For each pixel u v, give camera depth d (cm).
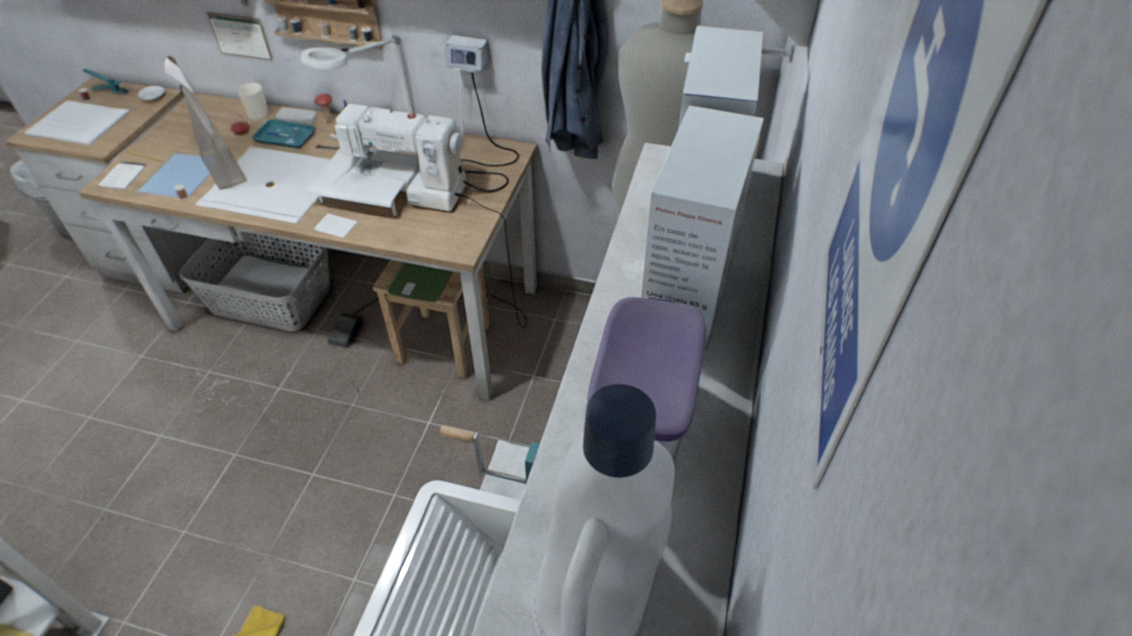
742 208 97.8
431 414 289.8
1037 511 16.2
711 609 75.2
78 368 307.6
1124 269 14.7
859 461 33.1
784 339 72.9
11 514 262.8
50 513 262.9
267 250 336.8
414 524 160.4
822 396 44.1
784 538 49.3
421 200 252.8
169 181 268.7
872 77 50.6
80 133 288.6
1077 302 16.3
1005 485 18.1
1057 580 14.9
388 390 297.9
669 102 209.1
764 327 100.1
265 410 292.0
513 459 215.2
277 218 253.7
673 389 79.7
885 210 36.7
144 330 321.5
